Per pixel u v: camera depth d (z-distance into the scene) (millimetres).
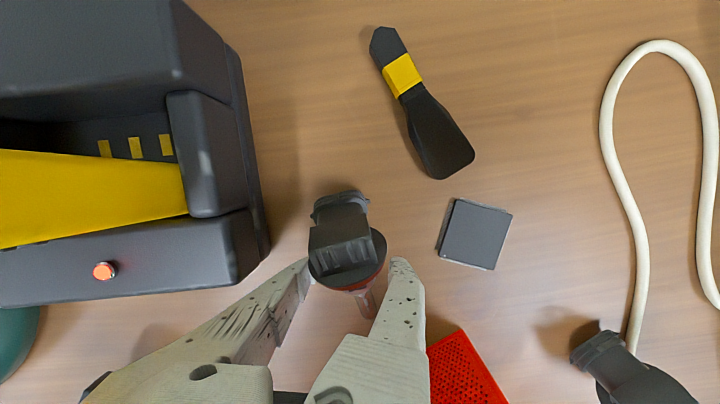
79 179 54
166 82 72
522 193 123
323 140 118
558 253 128
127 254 87
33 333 125
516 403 139
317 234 96
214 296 128
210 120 82
